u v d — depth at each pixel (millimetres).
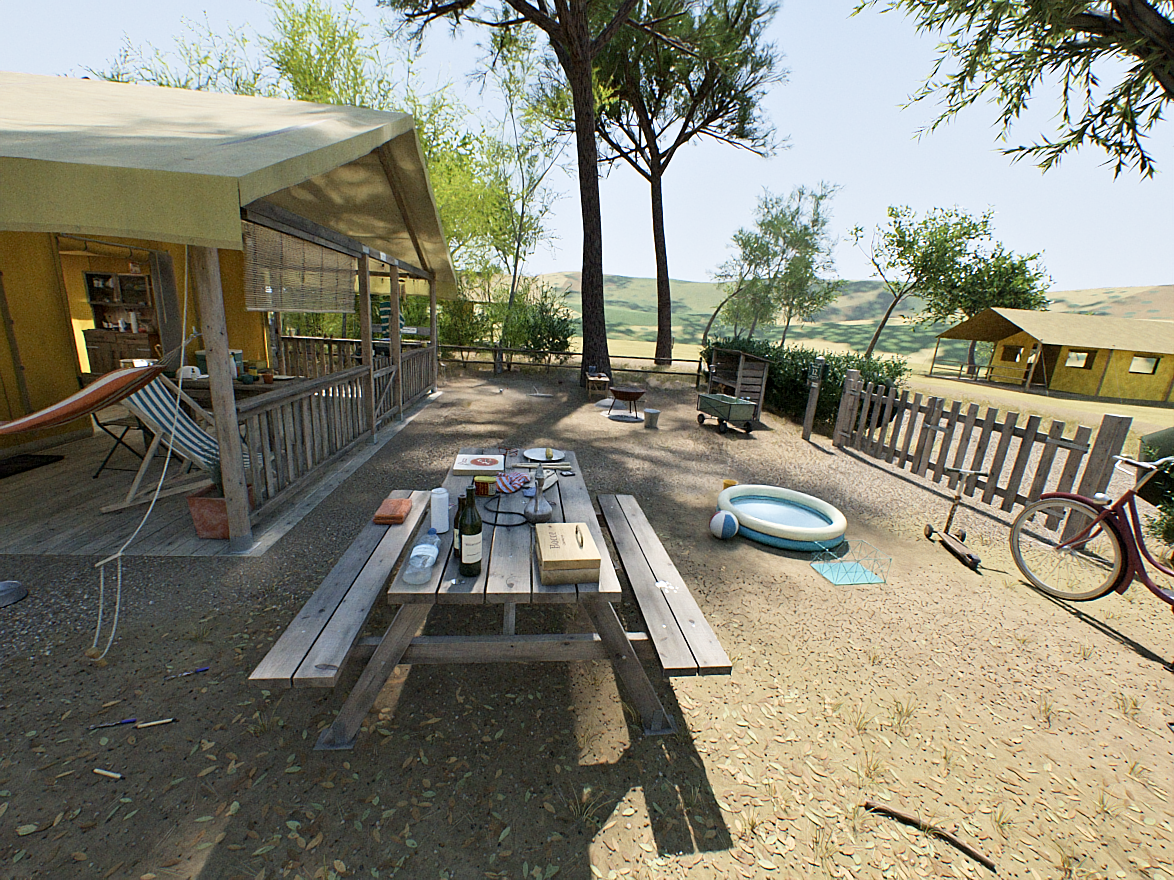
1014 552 3273
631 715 1889
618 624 1680
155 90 4580
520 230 12377
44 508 3253
